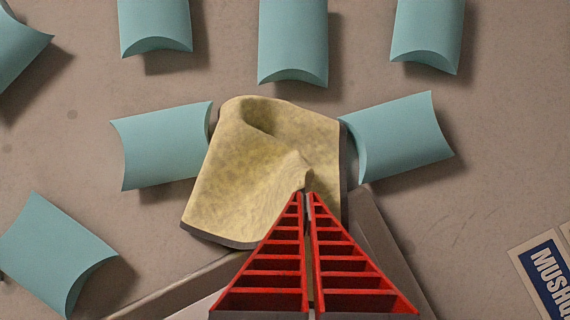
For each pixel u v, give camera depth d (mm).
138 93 361
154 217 344
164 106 360
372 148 338
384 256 327
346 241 184
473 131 370
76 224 328
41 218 321
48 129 352
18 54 343
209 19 376
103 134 354
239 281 169
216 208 331
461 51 382
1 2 352
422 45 356
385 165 342
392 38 381
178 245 341
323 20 364
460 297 345
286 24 353
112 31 370
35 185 344
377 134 340
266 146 329
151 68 366
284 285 174
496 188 362
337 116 366
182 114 341
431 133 343
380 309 170
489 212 358
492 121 372
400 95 372
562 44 388
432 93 374
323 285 174
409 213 355
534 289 348
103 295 332
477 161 365
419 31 359
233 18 377
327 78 358
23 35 343
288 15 354
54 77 360
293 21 353
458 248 352
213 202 330
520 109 375
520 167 366
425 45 356
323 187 343
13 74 344
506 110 375
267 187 329
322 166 354
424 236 352
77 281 315
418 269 347
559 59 385
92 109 357
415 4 365
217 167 324
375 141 339
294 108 353
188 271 338
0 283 330
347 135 364
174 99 362
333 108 367
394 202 356
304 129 353
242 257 322
